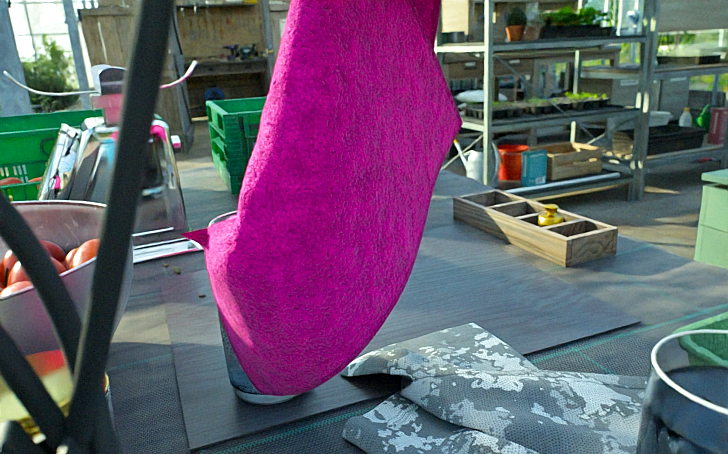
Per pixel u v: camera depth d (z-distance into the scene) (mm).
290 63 311
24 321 355
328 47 313
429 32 385
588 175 3703
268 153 315
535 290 603
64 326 164
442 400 403
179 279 677
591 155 3703
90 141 697
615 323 527
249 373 404
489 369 462
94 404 161
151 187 743
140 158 132
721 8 3562
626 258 683
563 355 483
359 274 349
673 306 560
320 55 312
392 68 357
